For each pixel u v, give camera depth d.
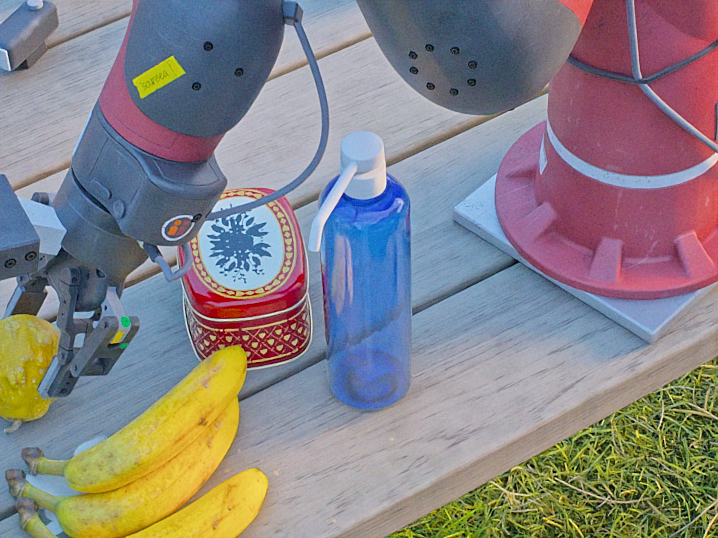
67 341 1.307
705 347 1.427
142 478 1.292
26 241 1.222
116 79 1.211
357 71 1.627
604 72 1.329
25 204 1.255
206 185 1.222
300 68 1.633
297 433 1.361
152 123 1.201
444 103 1.160
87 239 1.260
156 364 1.408
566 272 1.428
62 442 1.360
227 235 1.396
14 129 1.588
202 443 1.314
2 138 1.581
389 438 1.355
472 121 1.585
